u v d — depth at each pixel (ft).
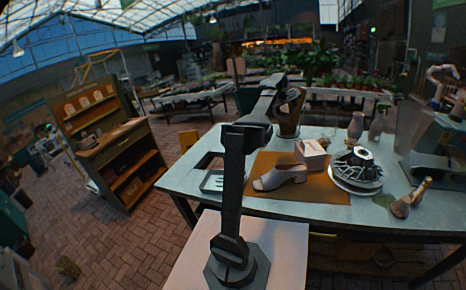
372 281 3.075
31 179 10.820
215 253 1.282
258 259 1.585
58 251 4.436
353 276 3.329
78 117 4.548
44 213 6.399
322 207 1.962
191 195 2.467
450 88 5.982
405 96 11.998
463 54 4.282
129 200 6.081
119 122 6.327
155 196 6.825
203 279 1.484
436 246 3.055
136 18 27.237
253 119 1.310
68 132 4.270
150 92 13.792
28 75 14.230
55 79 18.842
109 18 23.958
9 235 3.601
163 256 4.524
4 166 8.654
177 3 25.139
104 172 5.310
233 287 1.319
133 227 5.509
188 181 2.733
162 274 4.053
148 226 5.518
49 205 6.983
